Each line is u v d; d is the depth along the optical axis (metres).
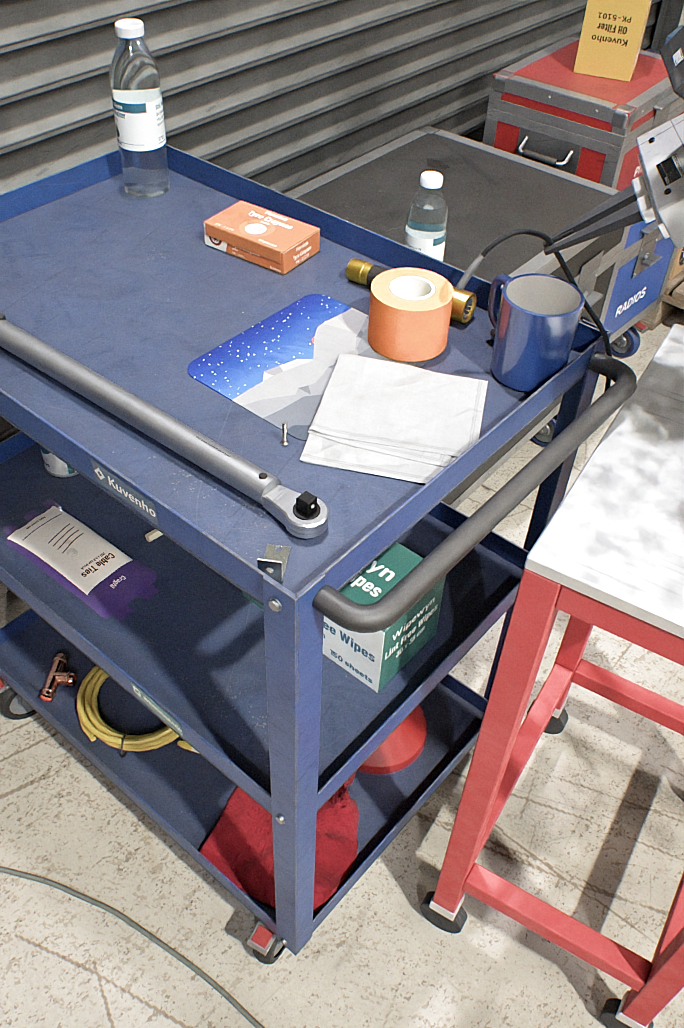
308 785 0.906
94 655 1.094
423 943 1.354
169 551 1.243
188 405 0.899
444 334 0.958
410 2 2.158
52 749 1.567
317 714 0.828
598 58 1.916
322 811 1.305
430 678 1.068
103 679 1.484
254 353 0.963
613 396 0.890
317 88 2.063
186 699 1.074
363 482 0.826
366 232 1.100
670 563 0.778
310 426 0.868
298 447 0.858
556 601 0.797
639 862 1.454
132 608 1.169
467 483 1.803
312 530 0.760
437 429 0.877
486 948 1.351
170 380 0.927
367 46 2.122
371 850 1.318
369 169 1.839
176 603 1.178
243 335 0.986
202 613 1.167
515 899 1.200
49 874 1.409
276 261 1.075
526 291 0.927
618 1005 1.239
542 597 0.799
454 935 1.363
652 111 1.897
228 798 1.369
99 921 1.361
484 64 2.535
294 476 0.829
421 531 1.285
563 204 1.755
